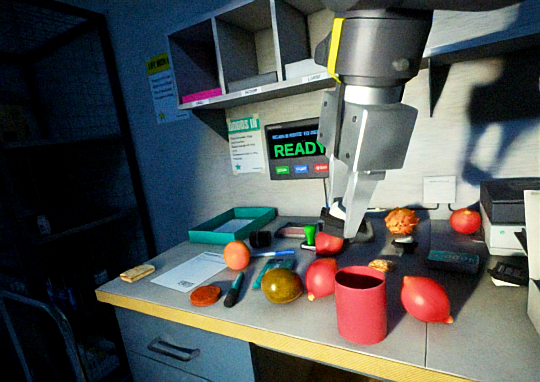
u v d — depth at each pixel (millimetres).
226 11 900
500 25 795
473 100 861
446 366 421
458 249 756
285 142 1099
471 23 822
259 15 964
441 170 942
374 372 461
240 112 1237
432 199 966
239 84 948
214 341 655
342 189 401
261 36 1114
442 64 851
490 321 495
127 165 1609
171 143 1494
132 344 827
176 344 726
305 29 1025
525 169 843
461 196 934
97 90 1662
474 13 814
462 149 903
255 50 1134
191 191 1509
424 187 968
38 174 1948
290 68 858
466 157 903
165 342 747
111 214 1569
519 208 651
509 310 514
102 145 1761
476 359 426
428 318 491
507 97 824
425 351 453
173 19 1307
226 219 1279
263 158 1238
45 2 1258
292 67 855
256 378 630
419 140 951
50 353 1269
